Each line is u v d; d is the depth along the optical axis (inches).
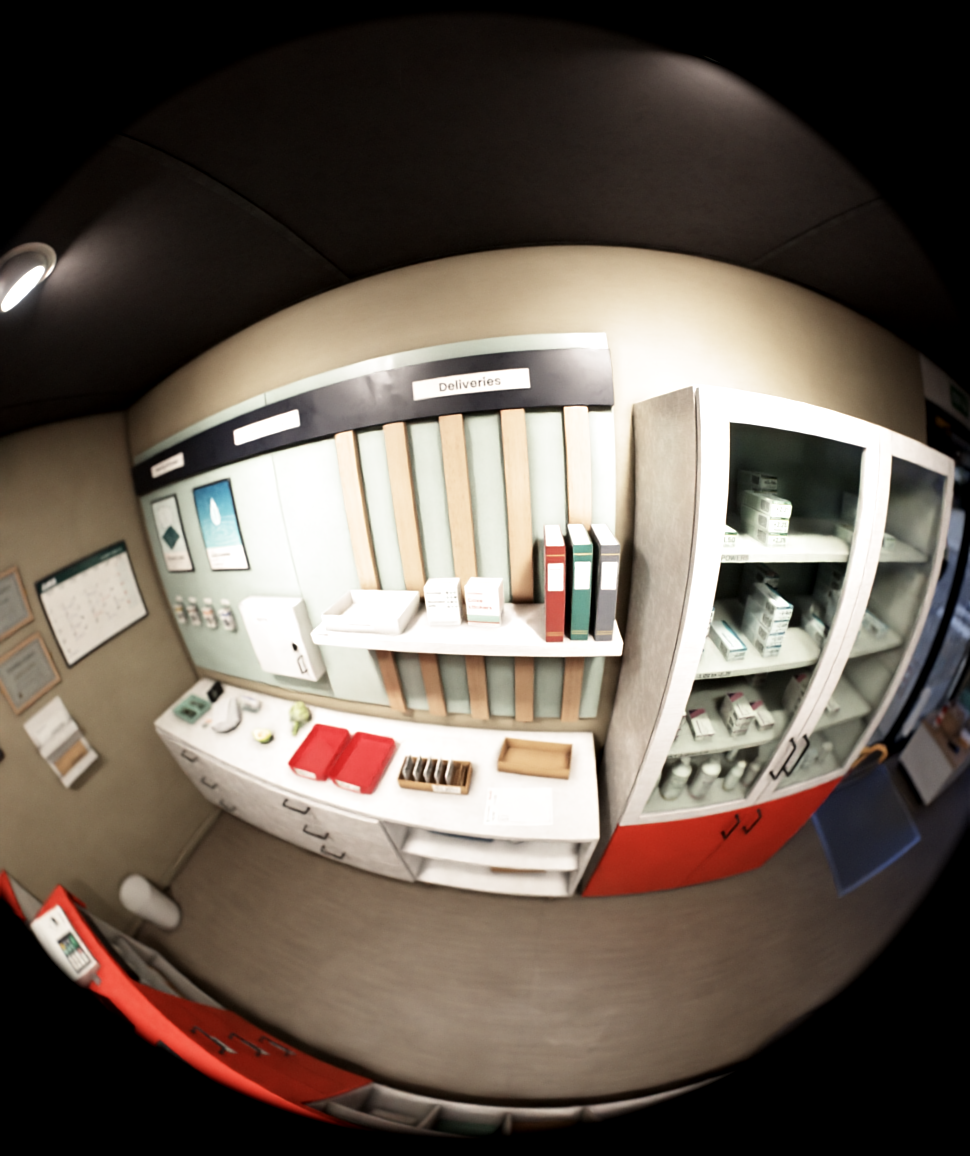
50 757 23.68
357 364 33.97
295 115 5.10
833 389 22.33
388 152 10.82
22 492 23.33
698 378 27.94
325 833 42.61
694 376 27.98
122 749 41.38
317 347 34.63
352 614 40.16
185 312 23.72
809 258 12.45
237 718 51.21
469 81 4.67
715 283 22.71
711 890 36.88
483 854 39.96
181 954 21.88
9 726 16.56
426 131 9.13
